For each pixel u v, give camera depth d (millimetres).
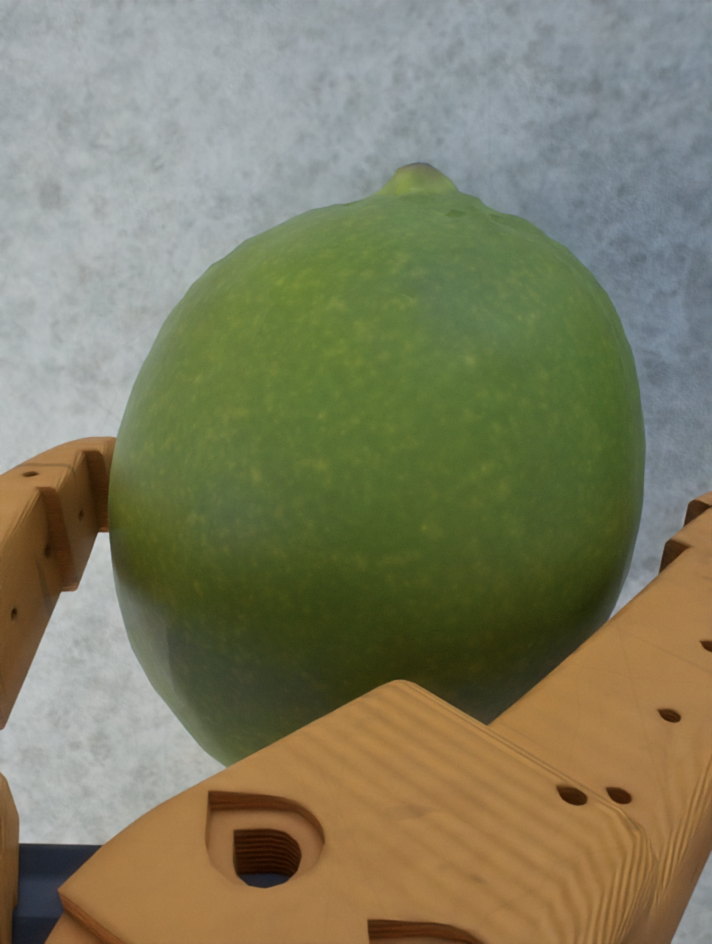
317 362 77
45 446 140
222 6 126
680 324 131
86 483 108
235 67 127
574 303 83
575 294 84
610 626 77
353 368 76
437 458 75
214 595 81
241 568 79
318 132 128
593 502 82
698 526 91
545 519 79
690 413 133
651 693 69
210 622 82
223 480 79
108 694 149
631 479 87
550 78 125
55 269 135
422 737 50
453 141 128
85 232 133
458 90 126
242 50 127
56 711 150
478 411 75
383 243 81
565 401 79
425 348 76
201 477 80
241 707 85
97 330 136
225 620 81
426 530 75
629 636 75
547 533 79
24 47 128
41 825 154
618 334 89
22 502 95
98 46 128
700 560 86
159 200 132
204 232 132
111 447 111
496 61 125
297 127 128
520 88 126
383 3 124
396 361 76
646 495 136
